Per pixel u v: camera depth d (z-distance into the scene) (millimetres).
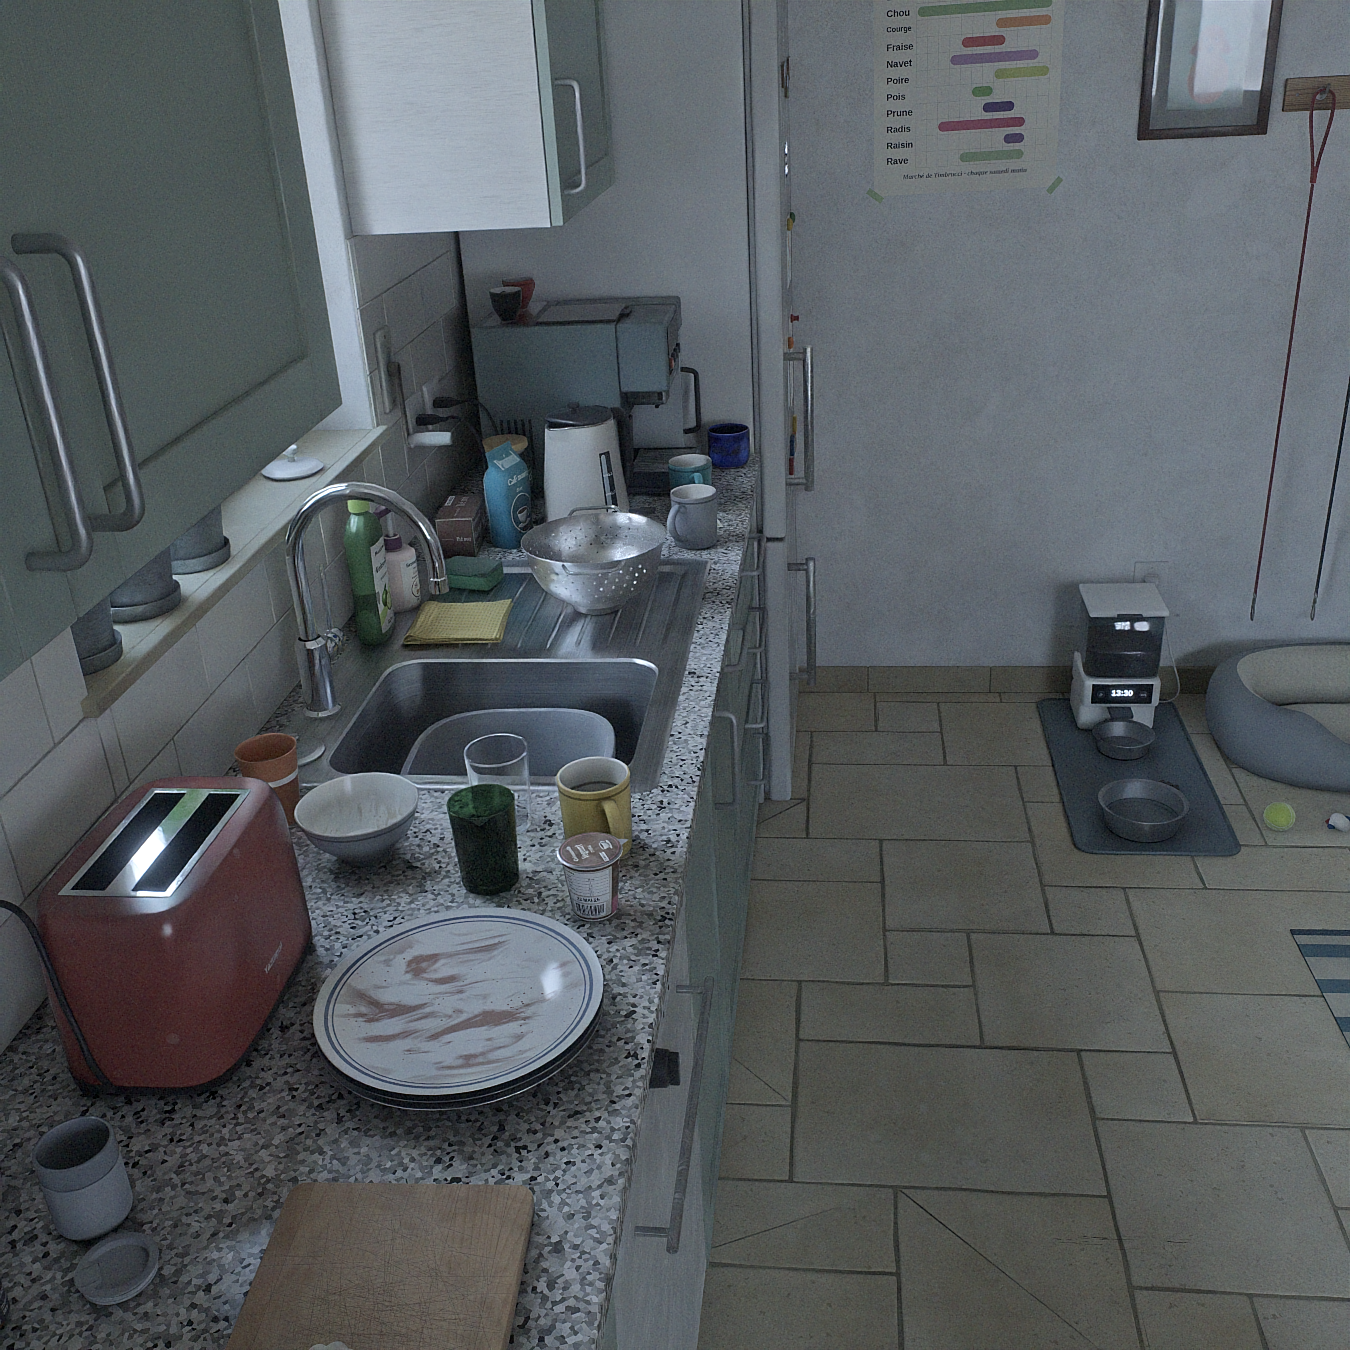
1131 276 3309
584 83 2418
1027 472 3547
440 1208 1086
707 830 2059
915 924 2895
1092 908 2910
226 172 1021
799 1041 2590
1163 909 2893
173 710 1639
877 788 3398
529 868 1544
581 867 1404
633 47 2603
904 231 3325
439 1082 1191
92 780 1463
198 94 977
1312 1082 2421
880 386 3495
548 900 1486
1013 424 3498
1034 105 3170
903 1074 2496
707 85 2617
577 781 1571
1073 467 3528
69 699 1420
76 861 1251
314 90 2118
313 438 2313
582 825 1518
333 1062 1215
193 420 970
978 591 3705
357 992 1312
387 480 2404
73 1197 1071
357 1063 1217
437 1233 1064
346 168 2204
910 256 3349
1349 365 3340
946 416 3509
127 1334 1018
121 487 860
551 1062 1213
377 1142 1178
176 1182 1150
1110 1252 2122
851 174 3283
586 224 2756
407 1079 1197
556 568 2094
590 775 1575
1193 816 3200
